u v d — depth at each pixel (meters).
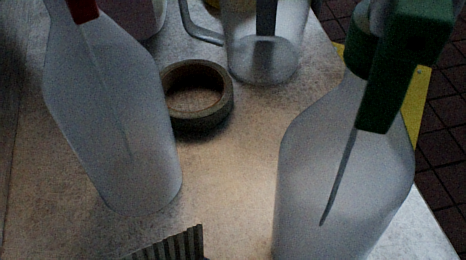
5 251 0.366
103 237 0.373
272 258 0.359
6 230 0.378
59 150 0.435
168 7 0.593
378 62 0.138
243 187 0.404
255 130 0.449
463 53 1.829
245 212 0.387
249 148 0.434
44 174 0.416
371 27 0.129
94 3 0.206
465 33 1.917
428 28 0.106
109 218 0.385
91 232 0.376
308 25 0.563
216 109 0.436
